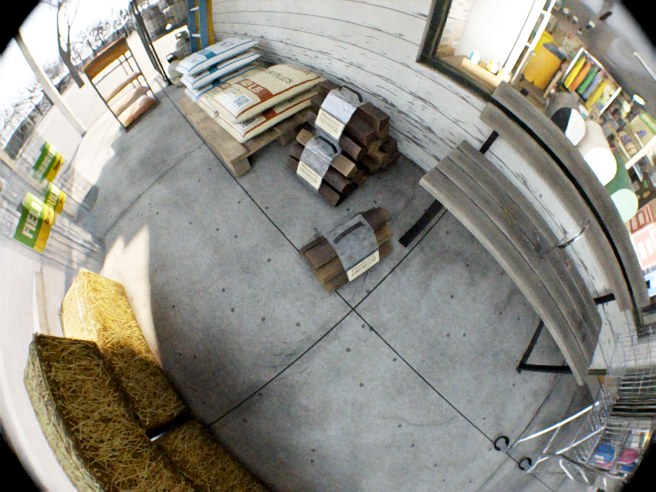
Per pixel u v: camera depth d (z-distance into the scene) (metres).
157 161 1.265
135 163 1.274
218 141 1.117
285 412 0.779
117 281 0.881
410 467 0.660
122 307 0.794
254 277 0.992
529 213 0.647
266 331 0.909
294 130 1.224
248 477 0.581
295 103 1.093
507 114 0.561
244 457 0.670
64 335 0.480
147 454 0.315
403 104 0.993
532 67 2.157
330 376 0.847
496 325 0.917
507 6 0.427
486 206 0.644
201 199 1.138
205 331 0.891
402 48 0.720
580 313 0.497
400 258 1.039
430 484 0.600
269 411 0.777
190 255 1.019
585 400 0.616
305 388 0.825
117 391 0.428
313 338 0.905
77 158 1.421
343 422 0.769
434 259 1.041
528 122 0.494
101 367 0.430
